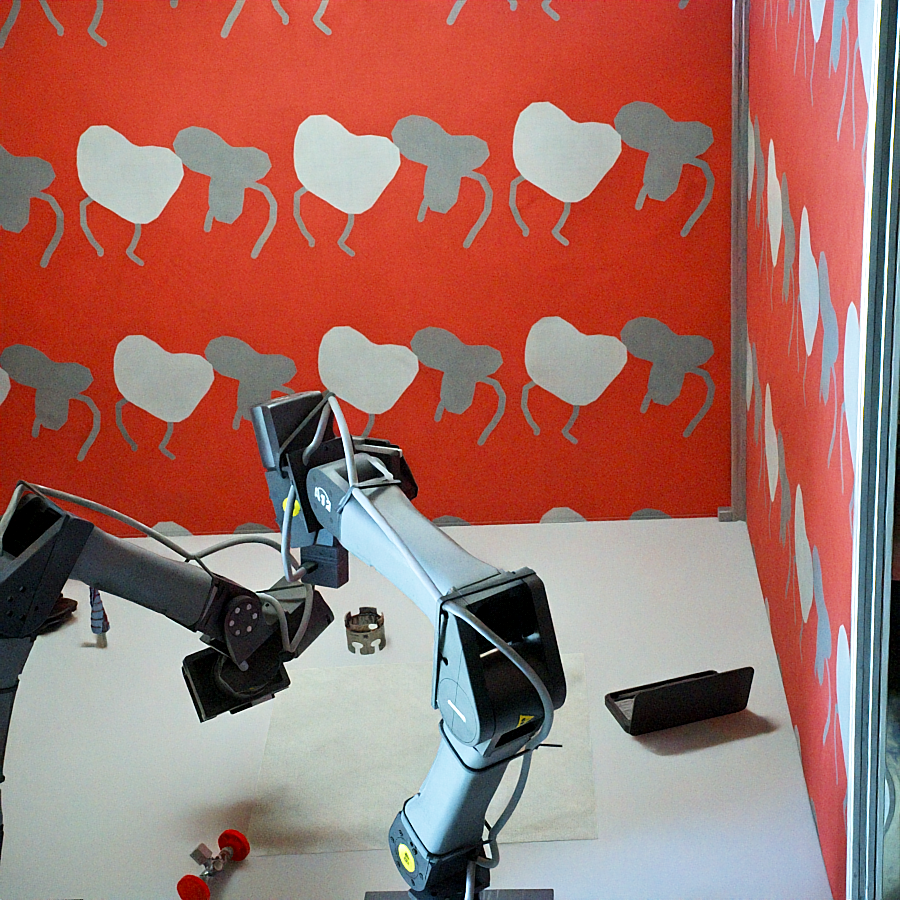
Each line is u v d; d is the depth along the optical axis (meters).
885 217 1.113
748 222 2.174
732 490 2.360
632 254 2.244
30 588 1.443
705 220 2.218
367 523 1.346
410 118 2.187
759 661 2.015
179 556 2.407
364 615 2.129
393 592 2.251
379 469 1.405
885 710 1.267
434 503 2.421
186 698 2.031
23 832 1.799
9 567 1.435
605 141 2.183
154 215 2.267
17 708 2.041
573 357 2.311
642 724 1.868
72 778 1.888
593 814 1.748
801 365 1.656
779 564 1.941
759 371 2.092
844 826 1.492
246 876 1.696
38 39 2.179
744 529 2.355
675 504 2.396
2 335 2.356
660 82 2.147
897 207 1.105
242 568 2.354
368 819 1.768
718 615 2.128
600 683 1.992
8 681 1.472
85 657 2.147
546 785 1.802
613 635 2.098
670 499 2.393
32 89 2.207
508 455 2.381
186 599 1.582
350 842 1.733
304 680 2.048
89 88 2.201
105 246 2.290
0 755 1.492
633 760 1.836
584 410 2.344
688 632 2.092
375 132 2.198
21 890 1.706
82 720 2.003
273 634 1.683
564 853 1.691
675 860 1.669
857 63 1.259
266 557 2.382
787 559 1.853
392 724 1.939
